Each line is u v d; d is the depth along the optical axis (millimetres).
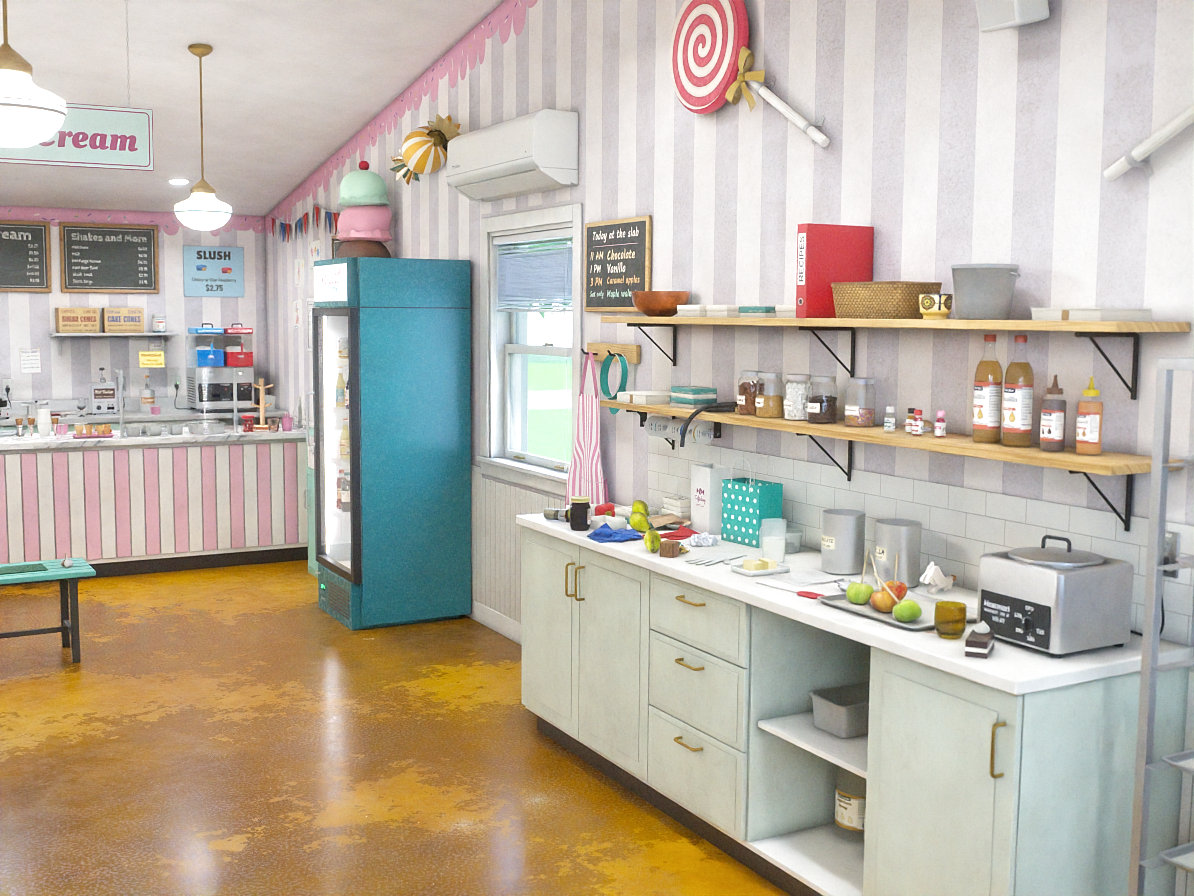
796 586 3789
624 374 5377
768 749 3829
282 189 9937
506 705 5541
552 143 5742
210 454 8358
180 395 10596
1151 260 3173
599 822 4265
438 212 7339
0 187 9286
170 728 5190
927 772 3095
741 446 4774
